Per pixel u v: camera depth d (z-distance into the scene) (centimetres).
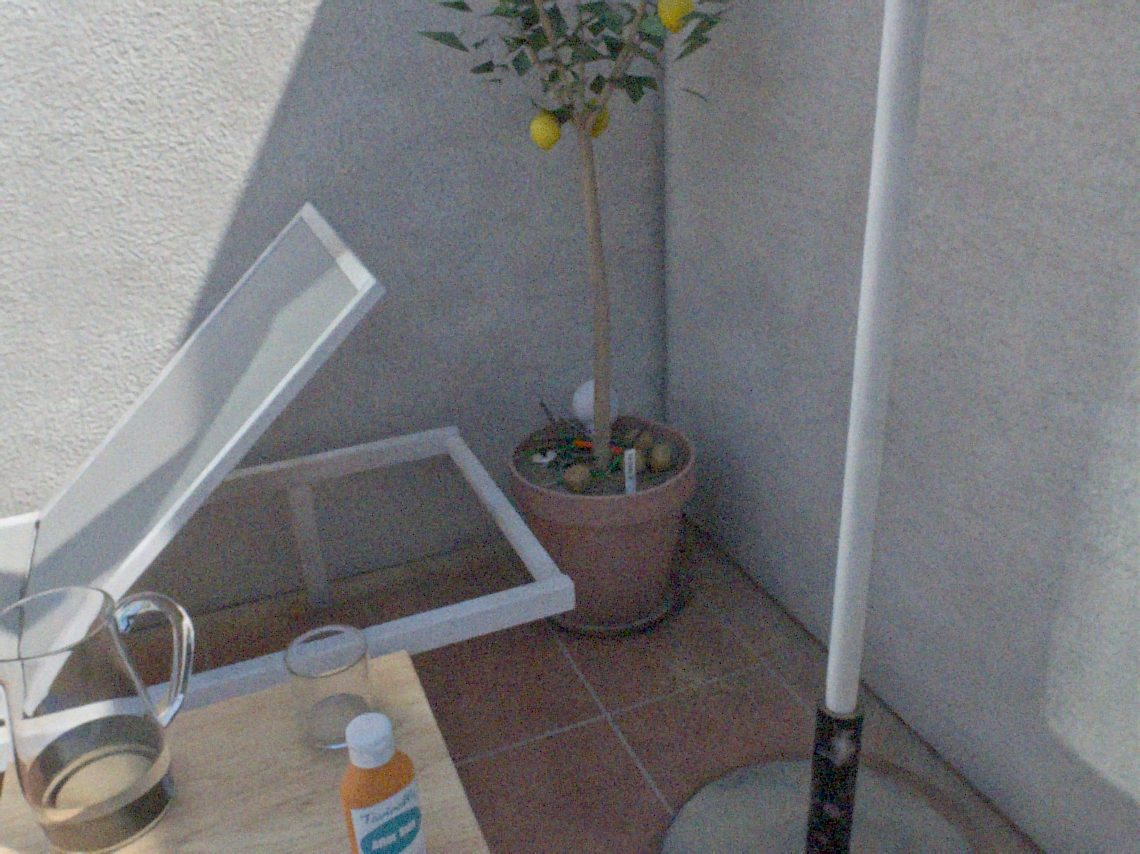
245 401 118.7
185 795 87.7
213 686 117.7
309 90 158.4
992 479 122.4
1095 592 110.8
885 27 76.9
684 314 192.6
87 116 147.7
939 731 143.0
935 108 118.7
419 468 192.8
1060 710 119.5
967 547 129.3
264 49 153.5
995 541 124.1
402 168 168.9
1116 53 94.9
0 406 158.7
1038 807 126.6
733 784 133.1
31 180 148.1
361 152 165.3
